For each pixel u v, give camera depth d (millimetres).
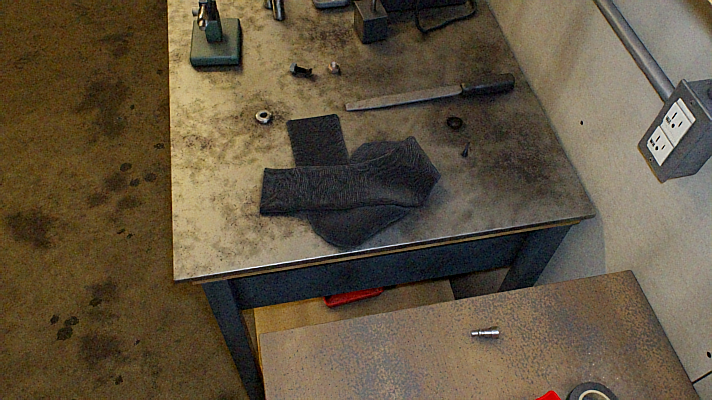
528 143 967
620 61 793
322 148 939
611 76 818
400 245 849
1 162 2049
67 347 1668
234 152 941
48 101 2225
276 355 747
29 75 2304
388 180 890
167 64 2359
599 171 883
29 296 1757
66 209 1941
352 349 754
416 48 1098
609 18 764
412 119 992
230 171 918
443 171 928
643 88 753
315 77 1046
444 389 727
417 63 1074
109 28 2480
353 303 1530
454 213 882
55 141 2111
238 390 1609
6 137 2116
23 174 2021
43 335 1687
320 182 889
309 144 943
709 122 591
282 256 832
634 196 806
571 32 903
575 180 924
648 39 730
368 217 840
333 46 1096
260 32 1114
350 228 837
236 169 921
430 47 1100
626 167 814
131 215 1934
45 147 2093
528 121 996
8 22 2487
